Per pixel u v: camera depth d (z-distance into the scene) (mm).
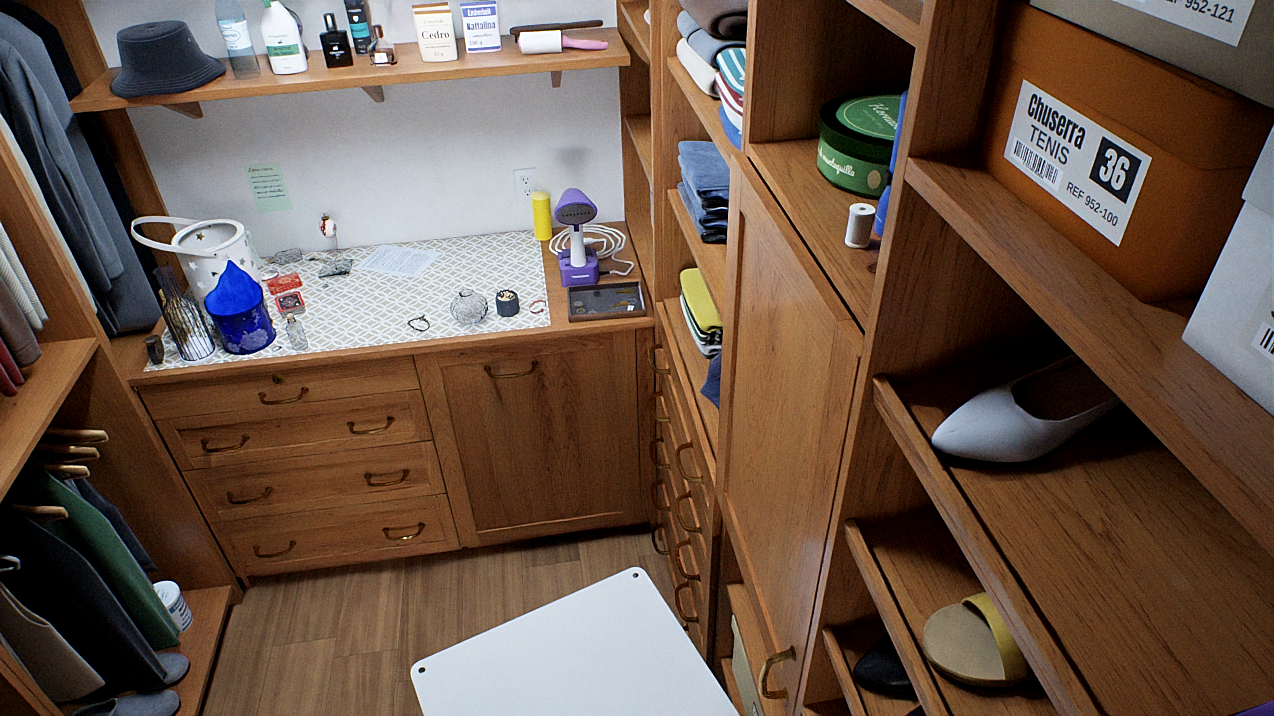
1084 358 432
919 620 776
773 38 1028
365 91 2053
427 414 2221
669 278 2020
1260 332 369
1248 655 498
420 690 1323
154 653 2057
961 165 594
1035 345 751
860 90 1090
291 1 2033
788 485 1069
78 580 1815
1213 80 383
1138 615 535
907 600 795
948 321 715
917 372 747
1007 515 618
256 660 2343
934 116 591
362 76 1917
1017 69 532
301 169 2301
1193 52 391
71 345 1840
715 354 1850
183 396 2051
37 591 1837
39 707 1504
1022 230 514
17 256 1716
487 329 2100
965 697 710
